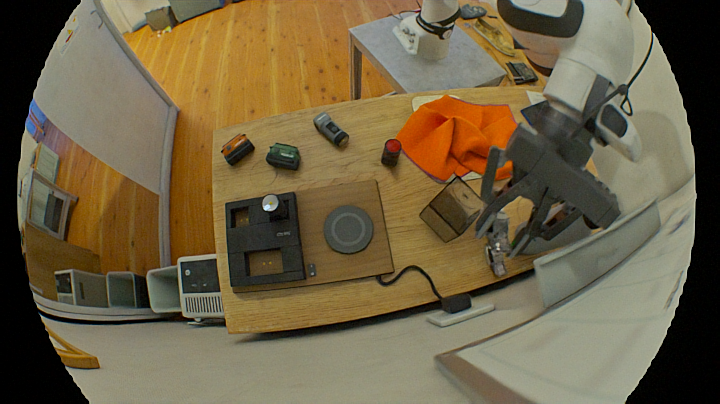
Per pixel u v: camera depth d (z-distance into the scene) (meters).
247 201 0.488
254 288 0.463
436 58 0.851
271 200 0.436
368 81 1.656
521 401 0.082
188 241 1.342
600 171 0.938
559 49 0.206
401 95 0.608
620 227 0.229
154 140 1.335
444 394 0.138
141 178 1.177
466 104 0.598
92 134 0.779
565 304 0.193
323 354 0.315
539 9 0.186
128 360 0.243
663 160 0.513
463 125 0.520
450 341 0.257
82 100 0.678
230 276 0.446
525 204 0.529
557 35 0.189
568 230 0.341
